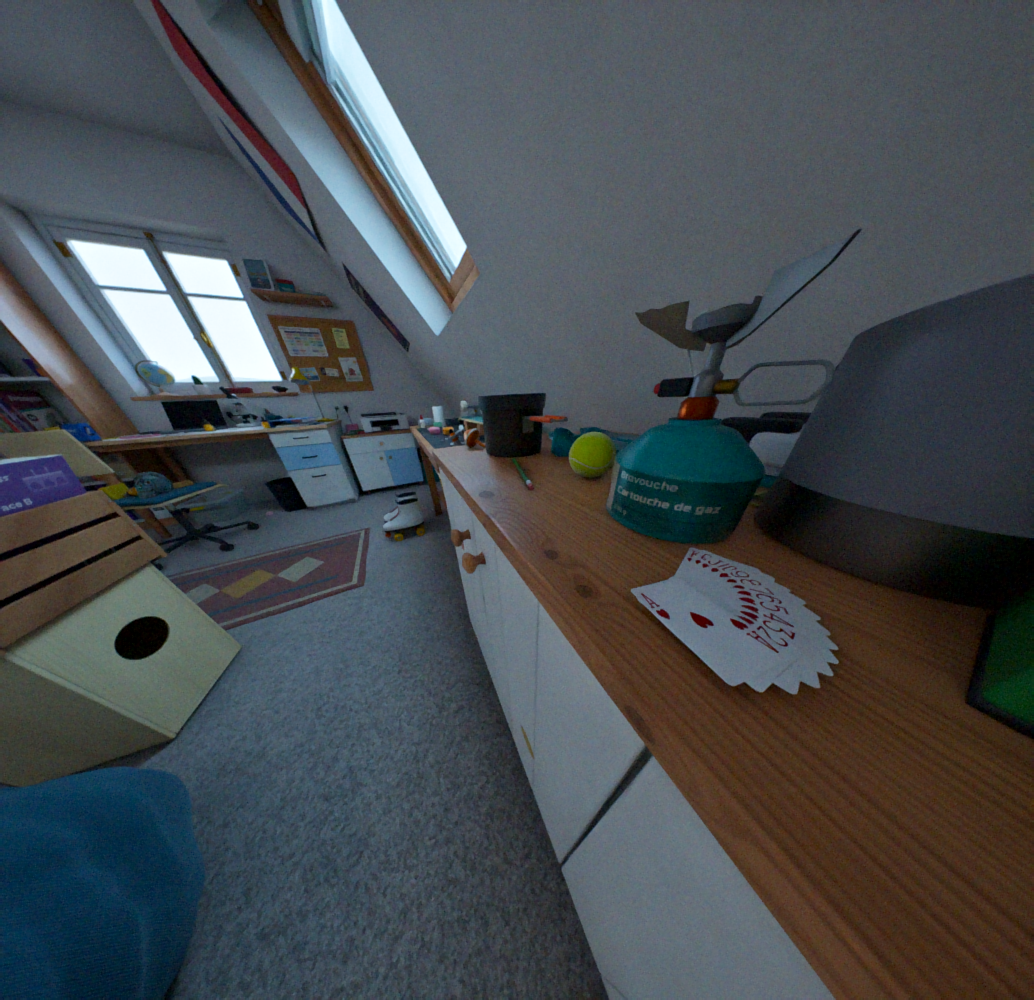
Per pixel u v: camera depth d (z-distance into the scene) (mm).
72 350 1528
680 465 164
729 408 453
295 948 401
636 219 342
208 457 2043
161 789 446
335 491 2071
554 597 143
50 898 308
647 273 382
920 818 65
